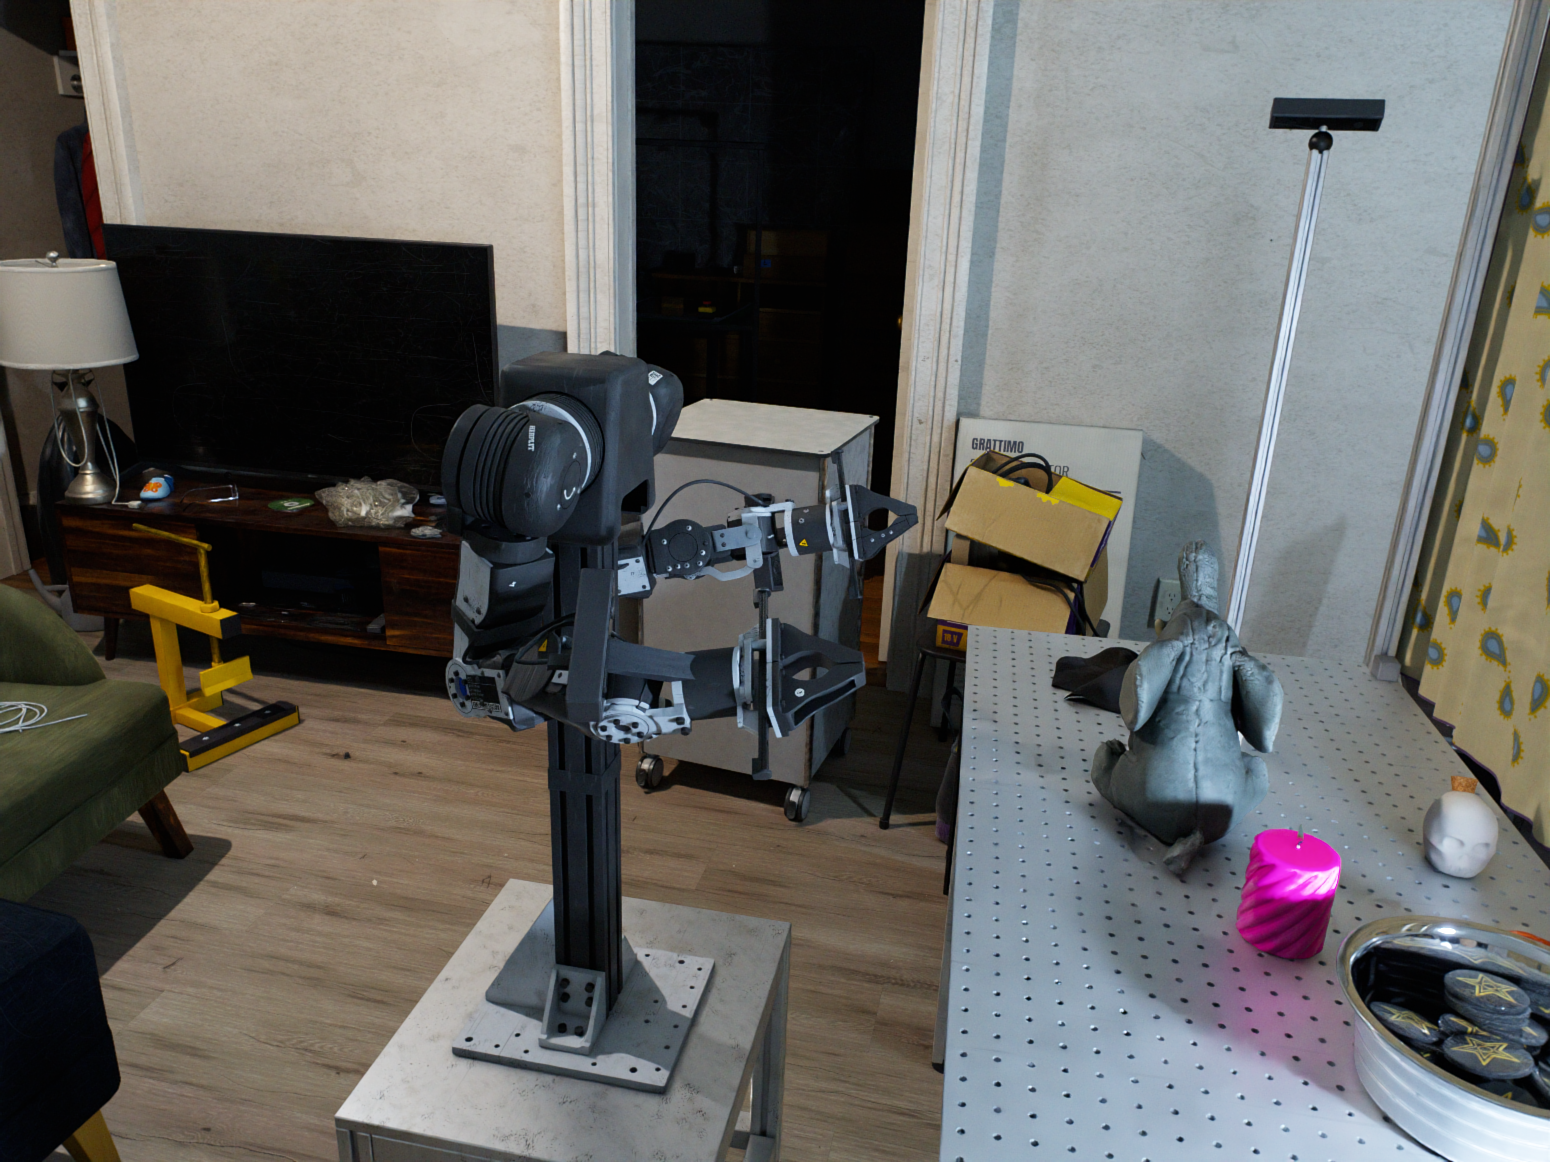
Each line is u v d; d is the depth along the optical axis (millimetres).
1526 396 1331
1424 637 1571
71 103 4264
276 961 2153
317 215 3259
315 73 3128
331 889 2368
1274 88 2699
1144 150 2795
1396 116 2670
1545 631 1236
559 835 1272
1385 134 2686
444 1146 1193
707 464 2484
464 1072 1277
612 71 2967
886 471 5824
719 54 6294
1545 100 1358
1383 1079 830
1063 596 2344
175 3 3140
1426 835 1150
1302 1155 806
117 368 4616
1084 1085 861
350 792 2729
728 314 5604
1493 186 1404
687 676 910
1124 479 2923
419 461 3181
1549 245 1323
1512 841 1207
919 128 3033
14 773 1995
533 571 1029
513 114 3061
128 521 3147
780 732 914
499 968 1442
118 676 3276
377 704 3168
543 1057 1288
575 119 3000
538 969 1340
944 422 3060
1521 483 1303
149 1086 1857
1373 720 1470
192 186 3304
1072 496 2383
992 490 2360
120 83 3218
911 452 3129
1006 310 2979
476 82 3052
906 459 3138
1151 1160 797
